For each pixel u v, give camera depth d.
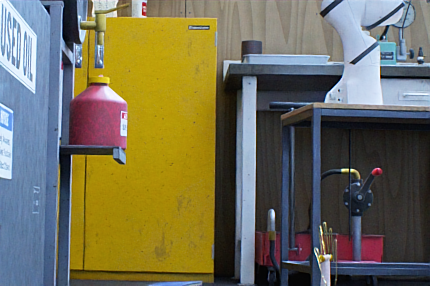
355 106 3.202
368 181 4.098
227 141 4.971
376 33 4.976
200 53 4.537
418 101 4.331
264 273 4.794
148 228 4.484
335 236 4.129
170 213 4.484
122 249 4.483
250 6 5.022
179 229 4.476
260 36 5.006
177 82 4.532
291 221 4.194
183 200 4.486
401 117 3.212
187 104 4.521
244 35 5.011
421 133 4.922
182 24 4.553
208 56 4.534
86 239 4.495
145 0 4.844
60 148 3.264
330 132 4.947
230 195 4.948
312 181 3.175
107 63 4.557
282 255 3.540
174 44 4.547
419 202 4.895
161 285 2.879
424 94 4.292
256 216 4.933
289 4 5.012
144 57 4.550
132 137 4.522
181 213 4.482
